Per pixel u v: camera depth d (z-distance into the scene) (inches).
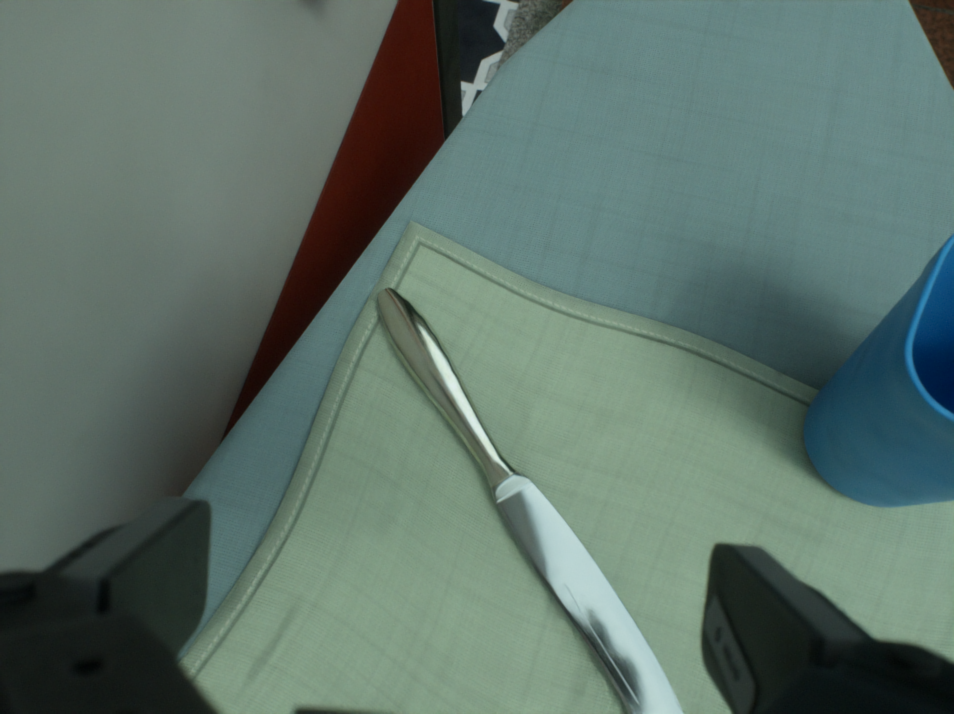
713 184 13.20
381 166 20.72
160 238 11.17
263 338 15.83
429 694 10.51
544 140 13.59
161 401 12.41
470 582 11.00
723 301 12.45
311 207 16.65
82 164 9.15
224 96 11.92
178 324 12.31
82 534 11.17
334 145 17.06
